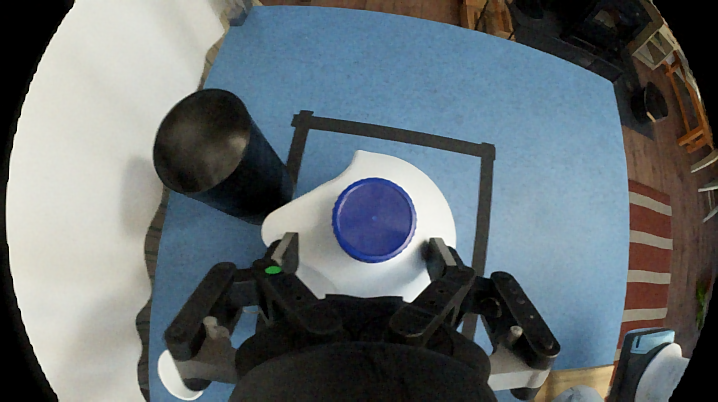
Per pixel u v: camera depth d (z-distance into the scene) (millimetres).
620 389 240
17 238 146
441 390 51
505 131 466
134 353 373
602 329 412
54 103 183
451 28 501
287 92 471
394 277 180
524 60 494
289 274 123
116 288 328
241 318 411
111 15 225
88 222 291
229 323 125
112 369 318
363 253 146
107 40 243
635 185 1276
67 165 229
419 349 61
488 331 130
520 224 441
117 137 318
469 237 436
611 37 1184
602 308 418
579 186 454
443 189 447
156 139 247
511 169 455
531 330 98
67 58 181
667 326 1142
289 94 470
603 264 431
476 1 1311
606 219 445
